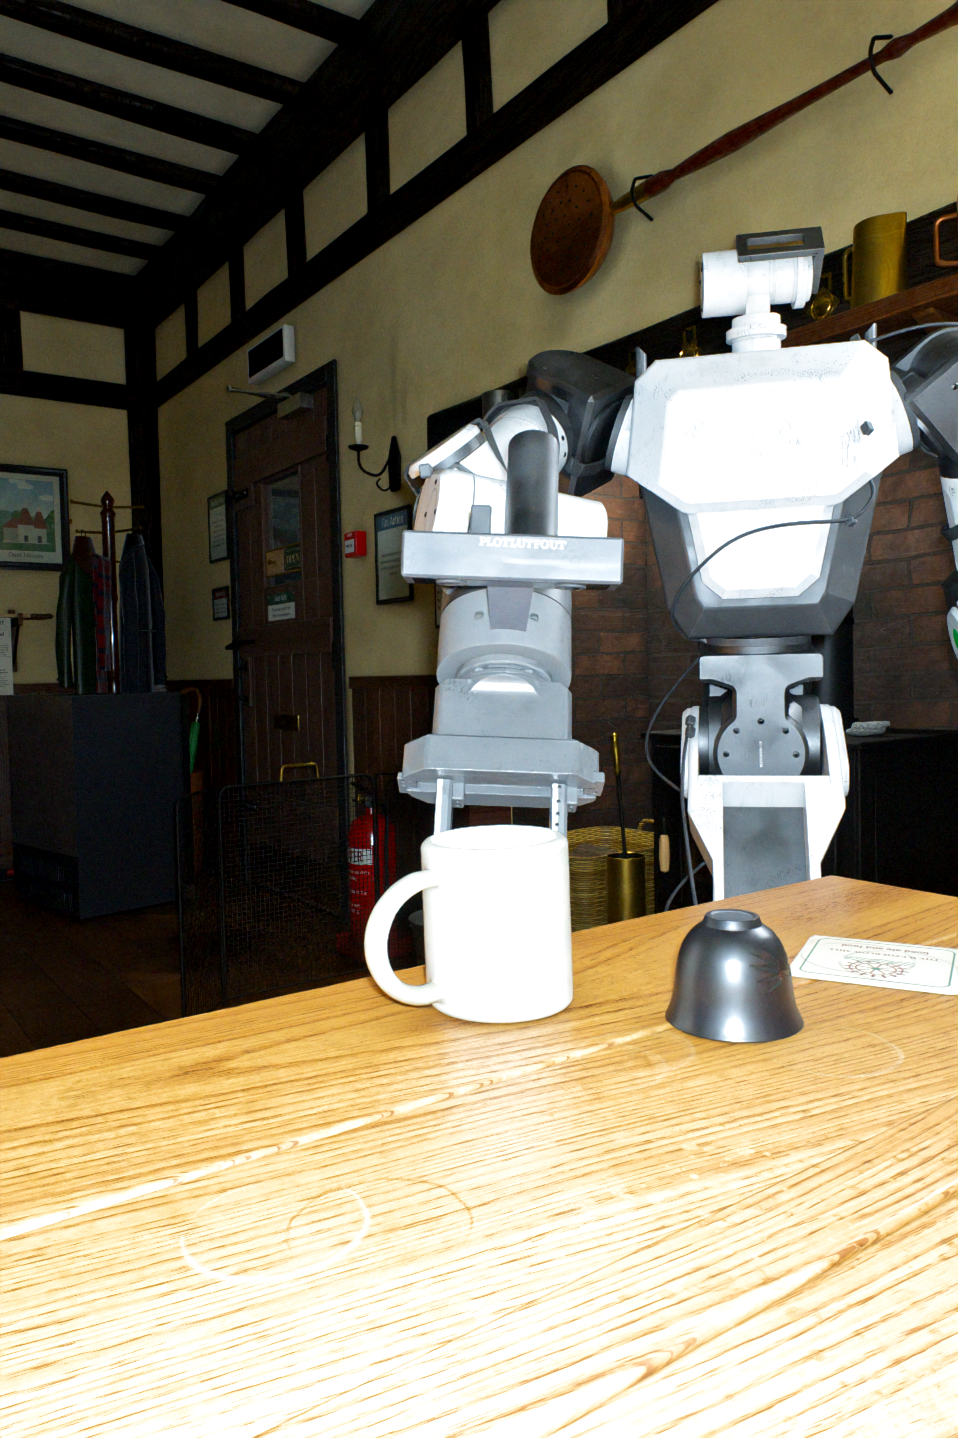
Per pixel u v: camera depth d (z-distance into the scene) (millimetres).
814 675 1079
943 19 1702
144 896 4061
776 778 1057
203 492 4781
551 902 527
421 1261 314
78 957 3358
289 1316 288
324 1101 432
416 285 3178
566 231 2470
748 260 1038
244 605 4428
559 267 2509
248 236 4184
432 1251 319
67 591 4804
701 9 2182
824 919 722
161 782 4111
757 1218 334
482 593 635
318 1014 544
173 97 3576
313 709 3907
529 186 2699
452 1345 274
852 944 650
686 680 3314
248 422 4271
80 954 3394
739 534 1049
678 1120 407
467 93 2892
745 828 1073
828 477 1011
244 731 4491
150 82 3483
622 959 634
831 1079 444
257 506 4267
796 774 1100
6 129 3694
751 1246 318
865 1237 322
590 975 602
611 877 2655
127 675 4762
